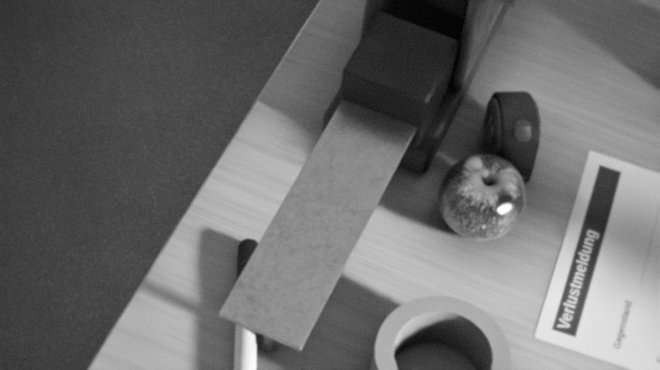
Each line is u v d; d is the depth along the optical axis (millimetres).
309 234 1006
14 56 2325
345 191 1033
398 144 1065
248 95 2309
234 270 1057
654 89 1210
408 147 1104
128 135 2236
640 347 1040
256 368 1005
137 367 998
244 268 984
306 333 954
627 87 1209
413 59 1074
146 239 2113
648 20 1265
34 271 2060
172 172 2197
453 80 1129
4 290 2035
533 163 1106
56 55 2333
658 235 1109
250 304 965
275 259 990
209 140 2243
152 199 2161
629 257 1093
